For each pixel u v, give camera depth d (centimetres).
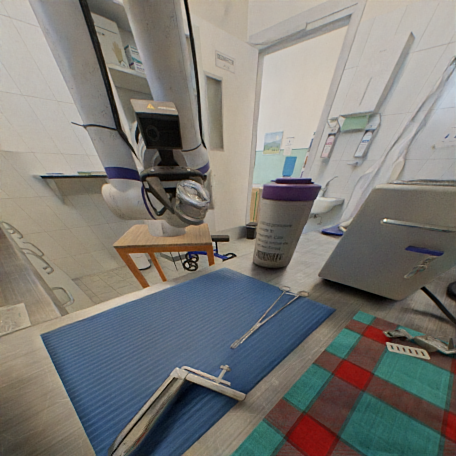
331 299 31.1
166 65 36.2
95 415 15.9
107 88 31.3
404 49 110.0
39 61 102.4
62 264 178.1
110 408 16.4
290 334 24.0
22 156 120.4
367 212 23.2
